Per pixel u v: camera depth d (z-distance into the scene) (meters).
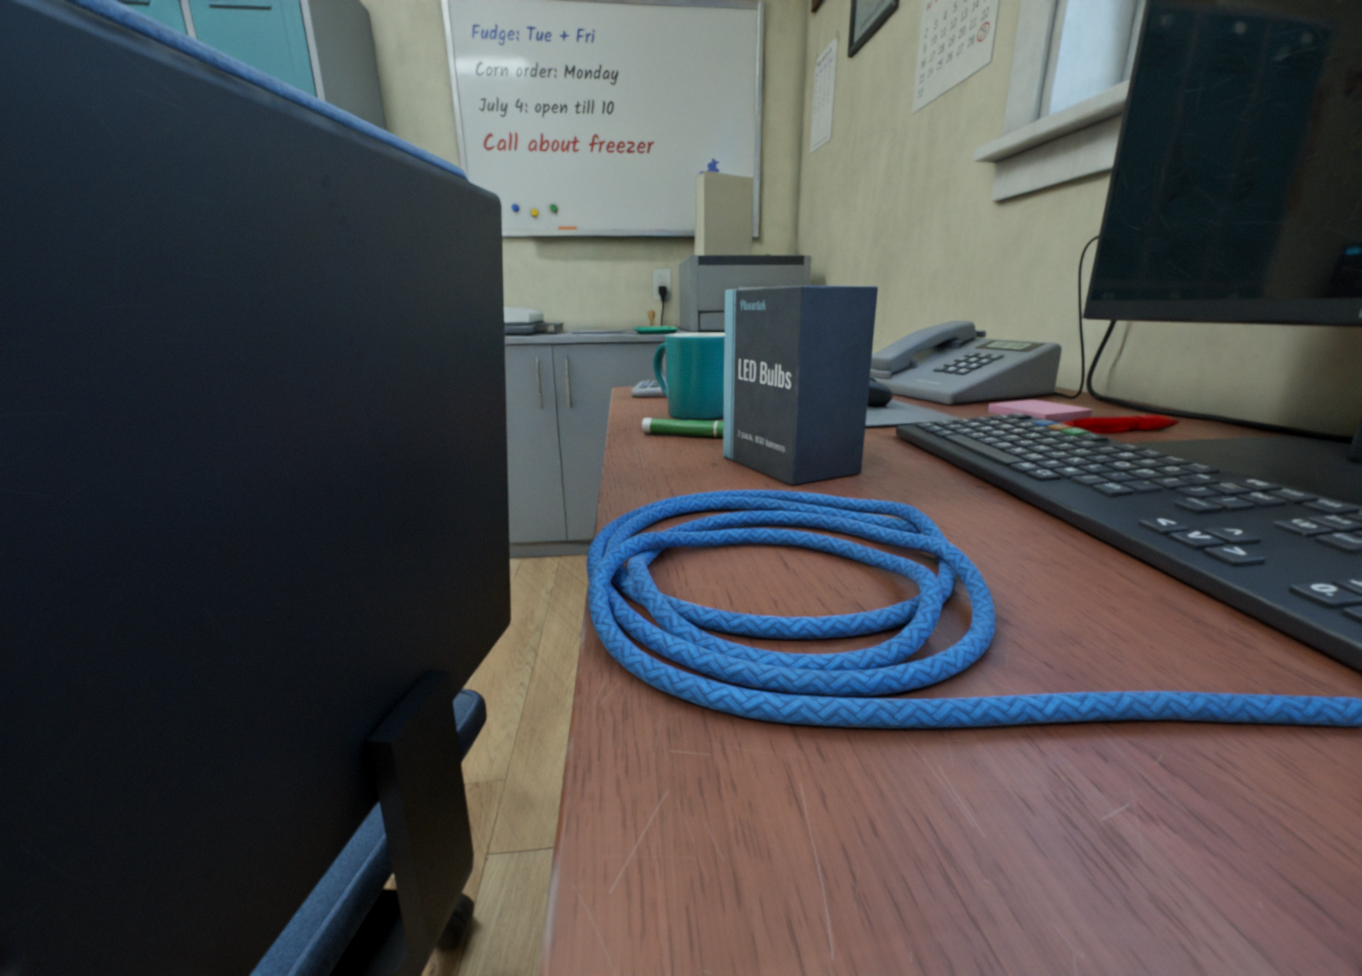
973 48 1.090
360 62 1.792
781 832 0.145
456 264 0.394
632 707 0.191
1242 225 0.460
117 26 0.179
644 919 0.125
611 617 0.228
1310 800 0.153
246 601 0.248
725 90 2.041
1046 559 0.298
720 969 0.115
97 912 0.199
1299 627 0.220
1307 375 0.579
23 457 0.164
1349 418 0.547
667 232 2.120
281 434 0.257
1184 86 0.498
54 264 0.167
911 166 1.341
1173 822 0.147
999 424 0.531
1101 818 0.148
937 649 0.221
